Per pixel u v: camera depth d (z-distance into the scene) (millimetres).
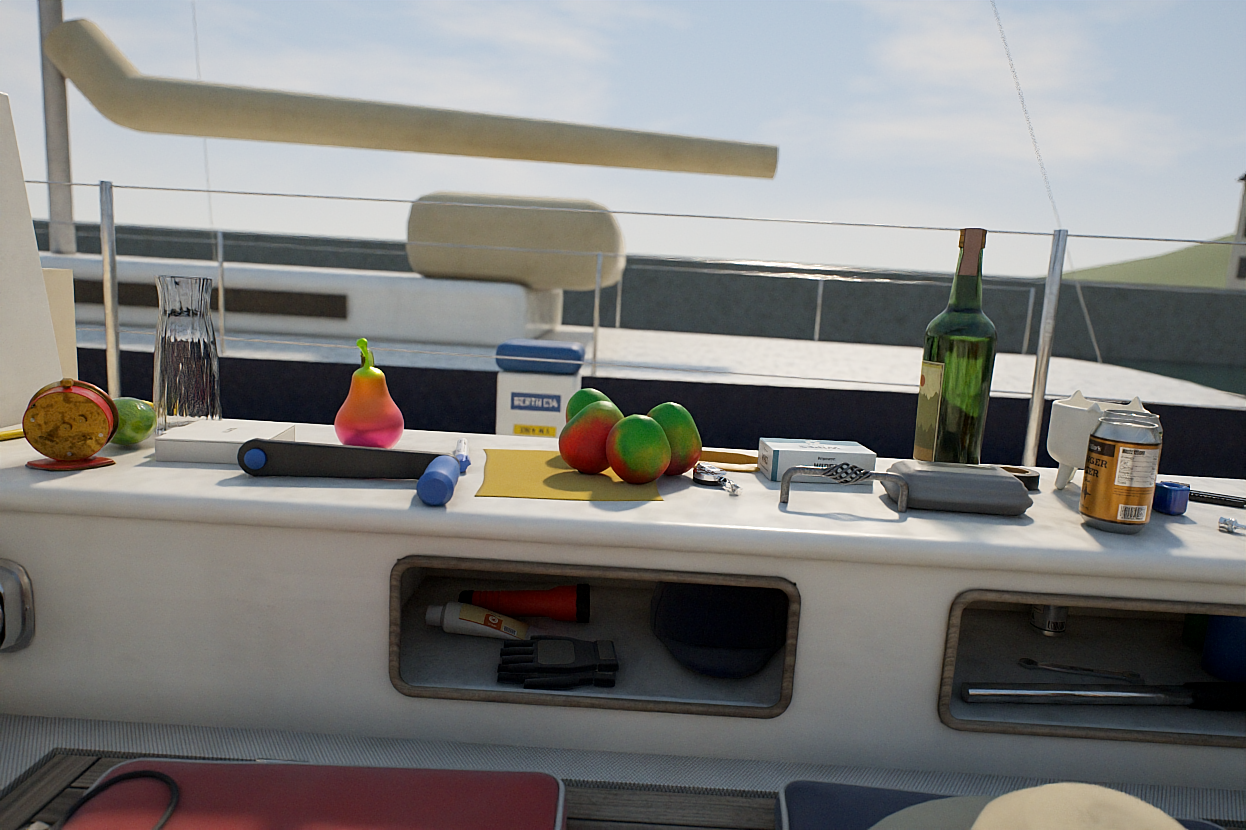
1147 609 820
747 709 845
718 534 812
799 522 844
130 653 852
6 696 861
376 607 840
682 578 821
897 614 833
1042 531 864
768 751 859
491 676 933
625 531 812
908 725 852
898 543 811
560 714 855
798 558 825
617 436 919
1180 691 944
